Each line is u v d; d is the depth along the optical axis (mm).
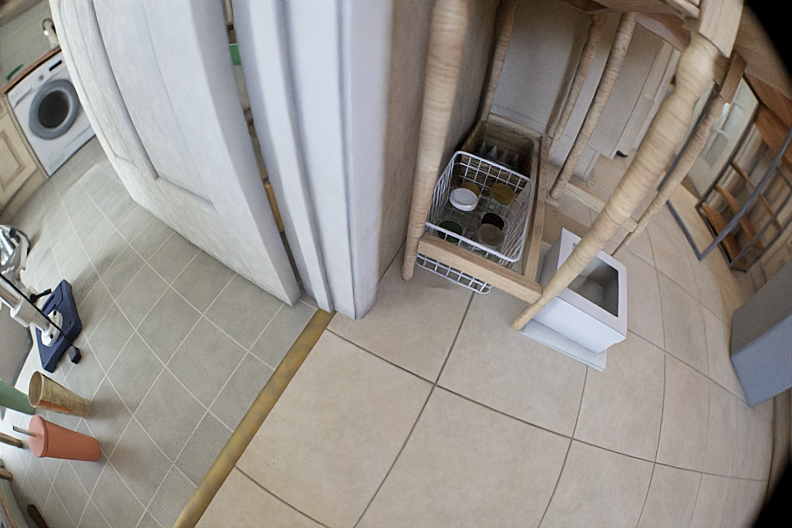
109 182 886
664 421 381
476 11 421
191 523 298
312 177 303
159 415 418
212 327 542
